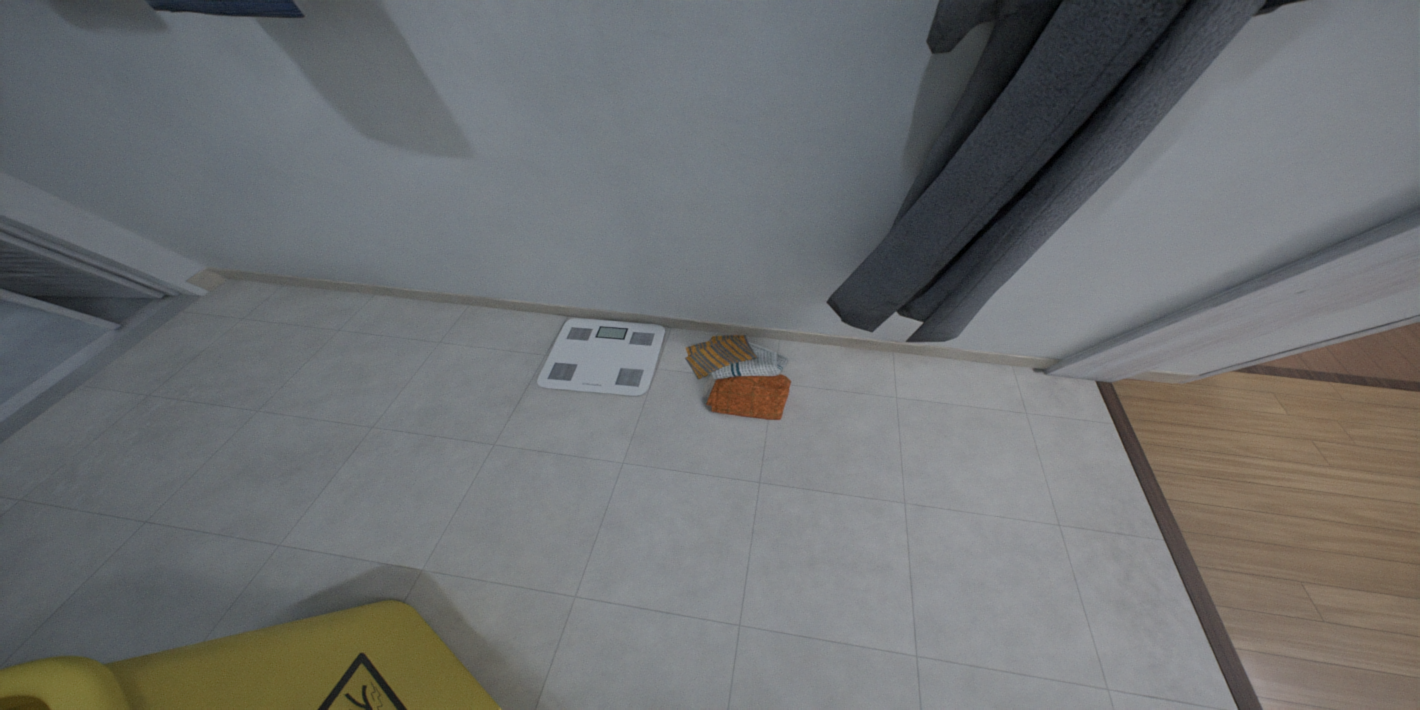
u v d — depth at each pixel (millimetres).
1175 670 624
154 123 607
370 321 1061
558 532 746
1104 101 298
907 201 516
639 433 866
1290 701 602
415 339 1024
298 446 848
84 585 694
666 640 647
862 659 633
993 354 930
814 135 471
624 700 603
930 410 900
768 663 630
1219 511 768
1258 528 750
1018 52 313
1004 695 607
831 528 750
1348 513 766
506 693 608
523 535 743
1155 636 650
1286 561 716
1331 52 333
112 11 448
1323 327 675
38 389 930
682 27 383
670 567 711
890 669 625
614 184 593
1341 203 459
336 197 721
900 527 751
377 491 791
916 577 701
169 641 647
